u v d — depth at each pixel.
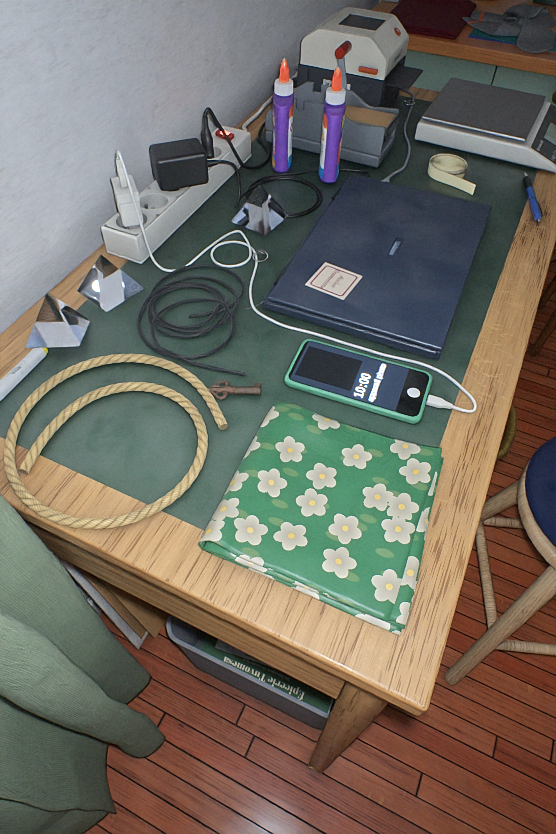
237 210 0.804
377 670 0.421
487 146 0.890
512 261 0.737
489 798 0.992
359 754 1.032
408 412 0.565
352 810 0.979
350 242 0.720
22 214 0.637
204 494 0.513
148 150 0.806
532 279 0.714
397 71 0.973
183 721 1.062
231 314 0.651
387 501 0.498
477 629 1.175
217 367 0.606
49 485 0.517
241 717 1.067
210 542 0.473
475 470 0.533
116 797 0.987
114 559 0.481
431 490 0.508
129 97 0.731
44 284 0.709
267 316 0.664
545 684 1.109
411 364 0.618
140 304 0.675
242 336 0.642
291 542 0.472
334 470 0.521
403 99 1.040
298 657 0.494
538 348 1.647
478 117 0.907
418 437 0.556
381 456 0.531
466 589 1.228
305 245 0.715
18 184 0.618
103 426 0.560
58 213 0.688
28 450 0.541
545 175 0.875
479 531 1.106
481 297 0.690
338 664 0.423
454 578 0.466
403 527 0.481
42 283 0.705
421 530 0.483
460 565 0.473
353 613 0.445
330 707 1.045
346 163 0.891
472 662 1.034
